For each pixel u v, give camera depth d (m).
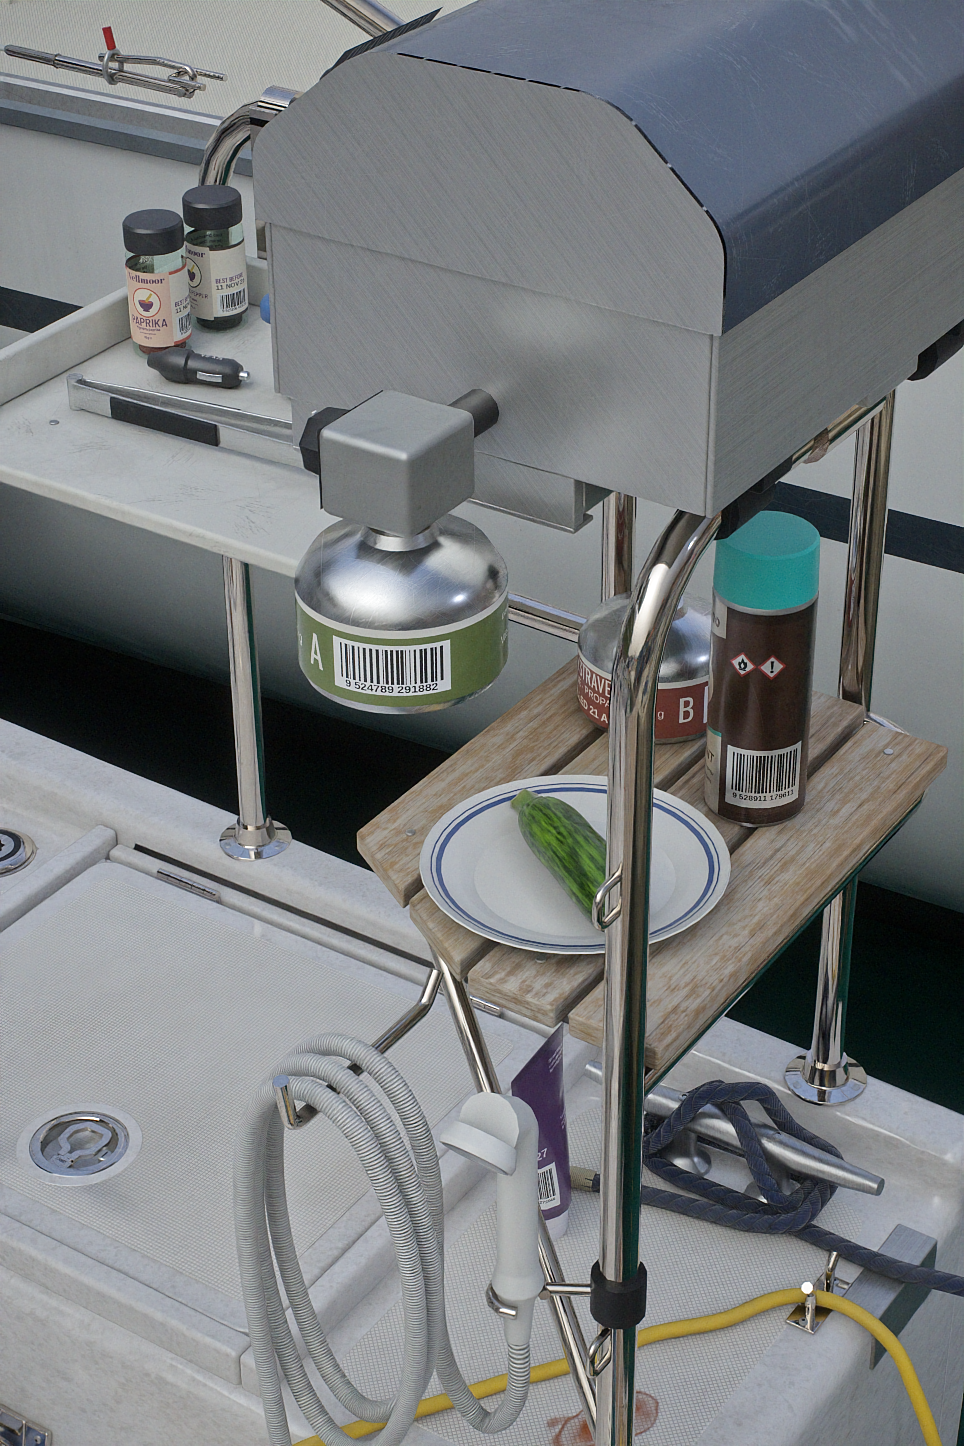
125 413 1.826
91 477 1.771
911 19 1.437
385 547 1.341
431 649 1.333
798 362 1.370
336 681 1.352
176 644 3.392
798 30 1.371
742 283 1.283
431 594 1.326
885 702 2.624
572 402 1.353
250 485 1.759
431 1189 1.606
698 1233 1.992
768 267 1.302
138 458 1.794
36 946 2.267
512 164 1.304
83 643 4.784
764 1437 1.825
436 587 1.327
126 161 2.744
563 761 1.820
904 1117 2.034
